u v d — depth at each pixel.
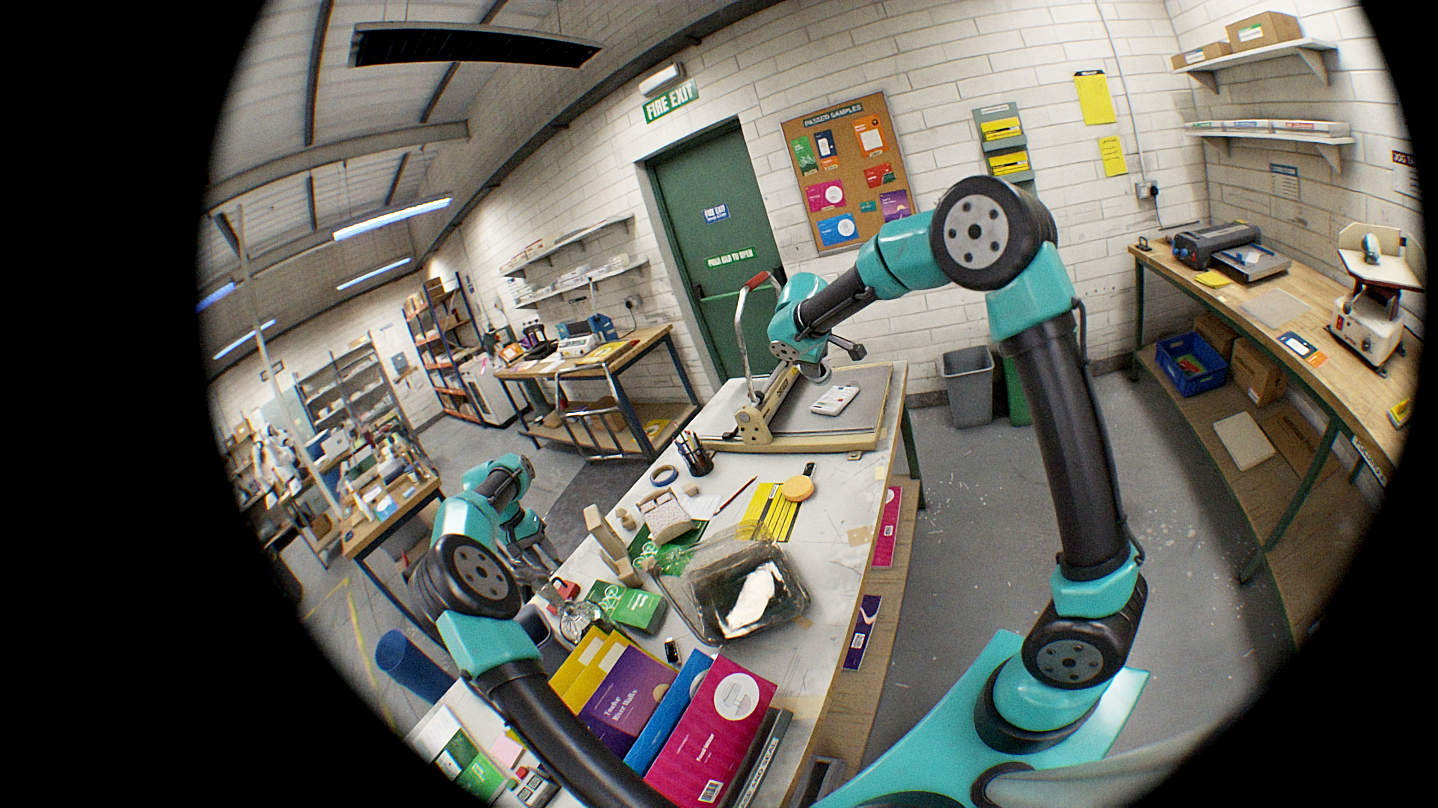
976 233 0.328
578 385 3.462
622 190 2.534
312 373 1.958
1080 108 1.569
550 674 0.340
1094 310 1.863
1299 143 0.539
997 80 1.671
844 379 1.338
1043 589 0.921
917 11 1.665
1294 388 0.692
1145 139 1.479
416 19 1.239
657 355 2.918
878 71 1.839
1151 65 1.318
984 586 1.051
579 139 2.521
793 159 2.115
